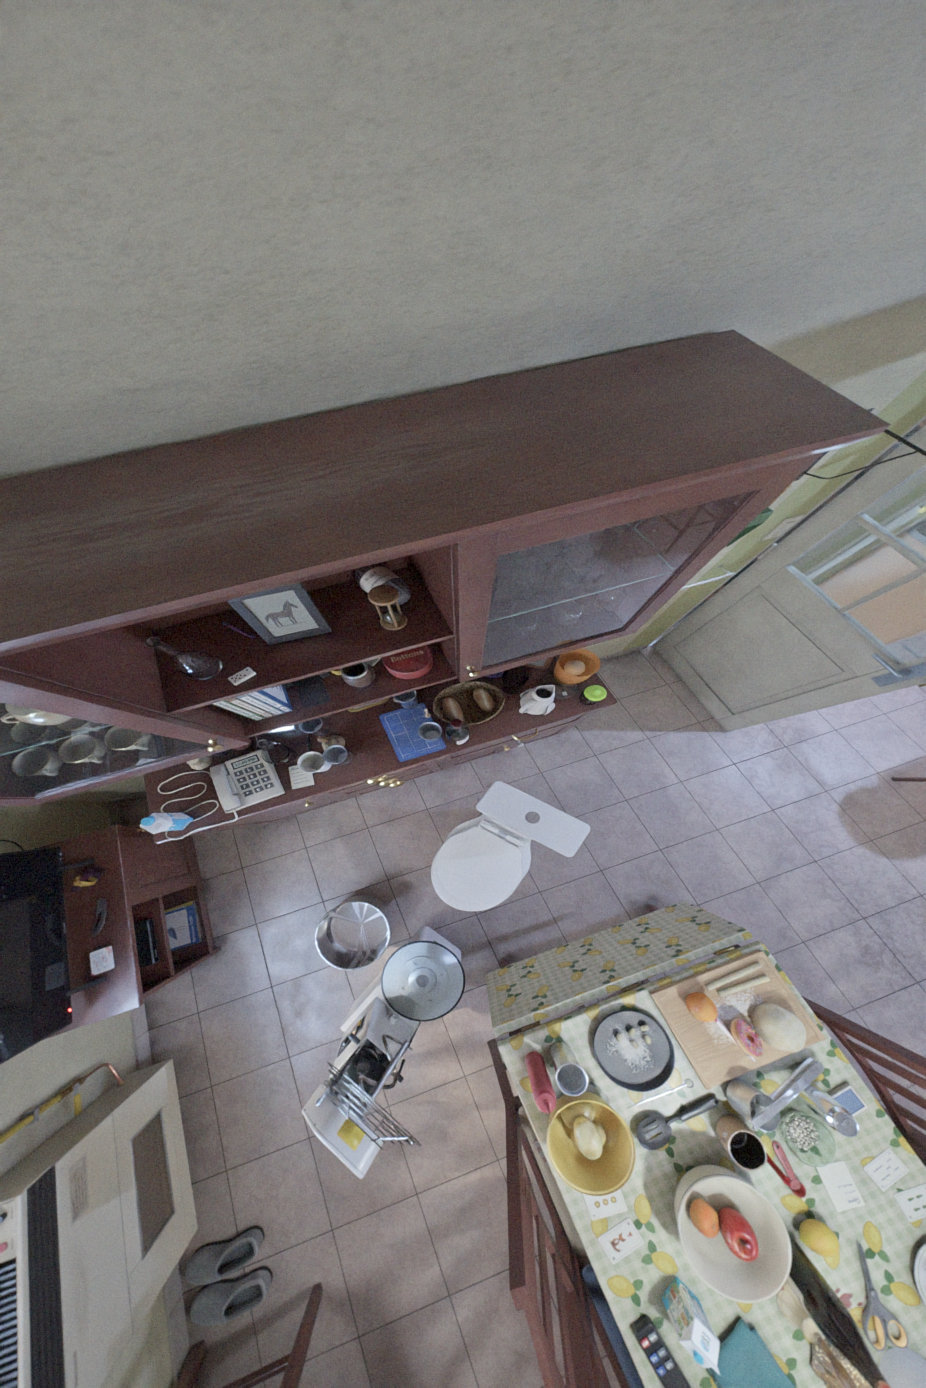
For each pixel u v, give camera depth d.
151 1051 1.736
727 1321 0.926
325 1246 1.477
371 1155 0.987
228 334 0.438
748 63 0.366
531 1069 1.074
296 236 0.384
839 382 0.799
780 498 1.192
